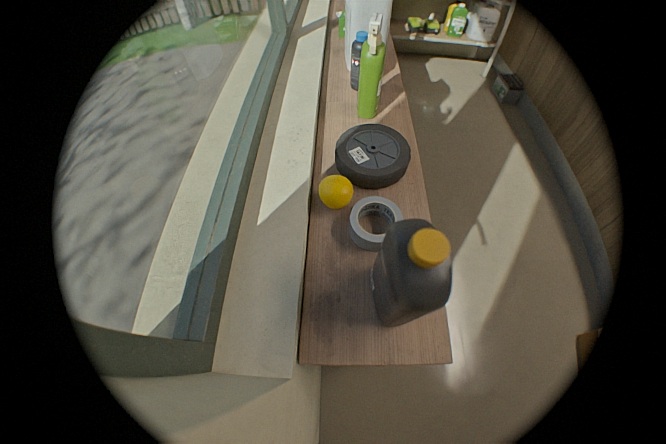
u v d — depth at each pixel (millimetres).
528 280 1126
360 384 939
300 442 433
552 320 1028
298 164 572
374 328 429
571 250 1194
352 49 650
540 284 1114
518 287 1111
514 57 1736
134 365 213
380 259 341
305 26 934
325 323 434
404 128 671
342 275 476
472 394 905
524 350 975
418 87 1858
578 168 1245
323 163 612
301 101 685
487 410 871
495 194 1369
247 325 405
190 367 312
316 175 594
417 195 563
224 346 388
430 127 1634
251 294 430
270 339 395
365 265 485
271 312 415
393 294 290
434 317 436
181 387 212
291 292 431
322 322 435
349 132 597
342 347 415
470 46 2034
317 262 489
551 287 1104
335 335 424
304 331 428
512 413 854
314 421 695
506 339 1002
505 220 1287
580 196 1239
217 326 396
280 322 407
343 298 455
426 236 245
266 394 236
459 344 1002
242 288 435
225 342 391
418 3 1759
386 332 426
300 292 451
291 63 788
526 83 1641
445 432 842
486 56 2098
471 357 975
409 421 869
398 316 314
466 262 1178
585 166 1191
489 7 1509
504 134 1612
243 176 507
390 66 826
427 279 247
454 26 1638
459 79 1927
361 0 601
